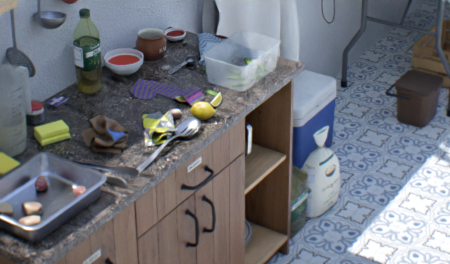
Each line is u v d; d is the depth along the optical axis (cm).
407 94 478.7
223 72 354.7
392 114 495.7
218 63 357.0
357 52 553.0
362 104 505.8
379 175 444.9
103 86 346.4
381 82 527.4
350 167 451.7
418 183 438.0
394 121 489.2
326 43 516.5
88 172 284.8
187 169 310.5
